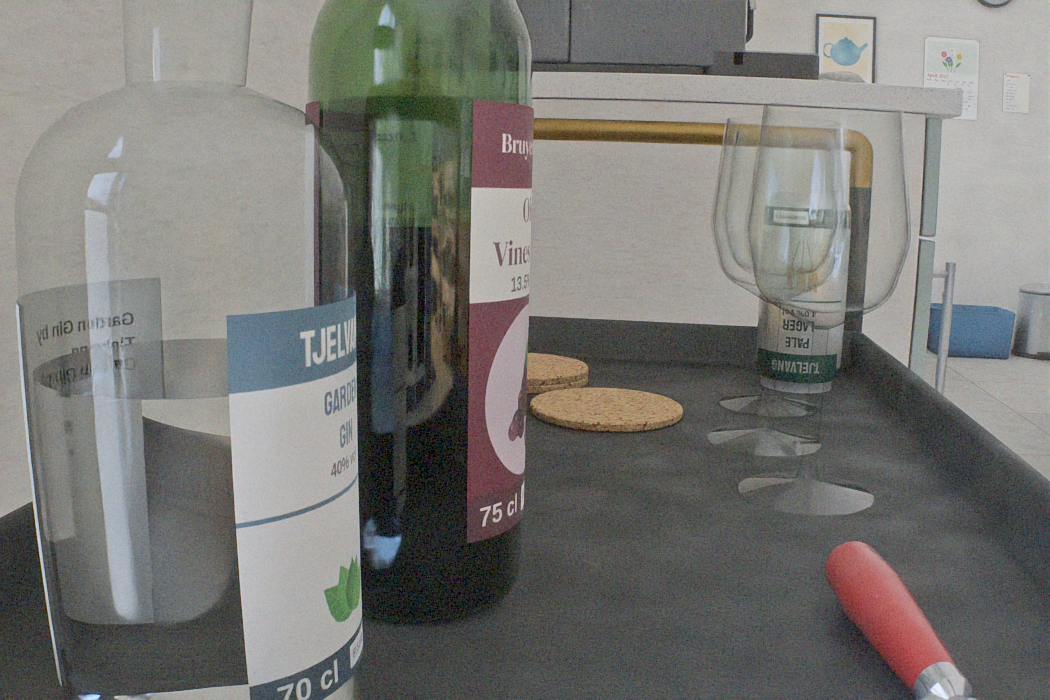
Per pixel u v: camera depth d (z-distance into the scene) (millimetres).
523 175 298
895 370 619
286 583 203
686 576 351
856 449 529
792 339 669
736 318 1038
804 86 983
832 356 673
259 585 198
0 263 388
